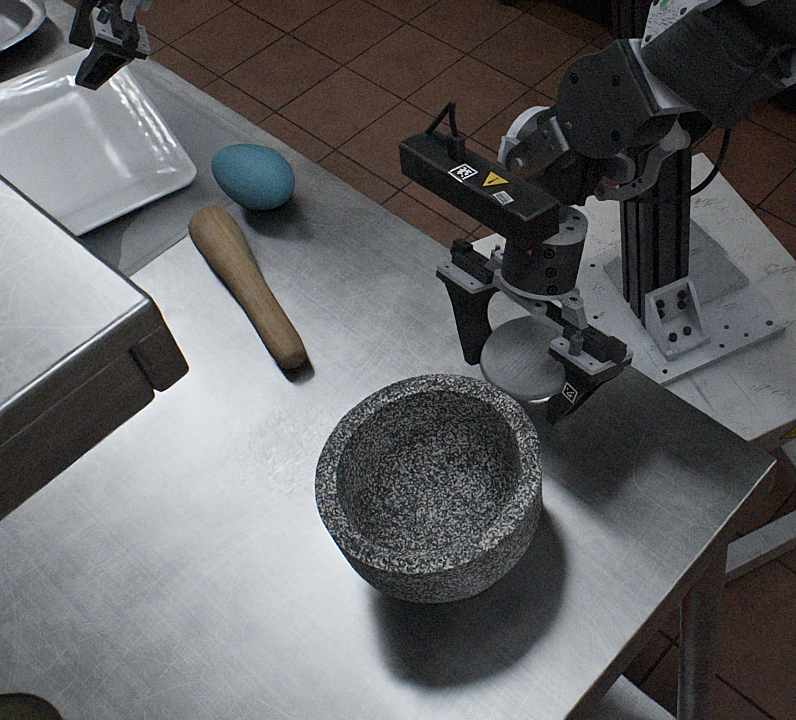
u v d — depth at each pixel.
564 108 0.704
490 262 0.841
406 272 0.978
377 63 2.537
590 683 0.730
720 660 1.586
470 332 0.866
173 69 2.558
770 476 0.839
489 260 0.841
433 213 2.209
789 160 2.261
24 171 1.079
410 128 2.382
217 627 0.768
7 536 0.822
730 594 1.651
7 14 1.261
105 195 1.046
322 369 0.911
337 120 2.411
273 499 0.833
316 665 0.746
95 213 1.017
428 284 0.967
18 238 0.314
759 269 1.453
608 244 1.495
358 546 0.691
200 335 0.941
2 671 0.754
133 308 0.295
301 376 0.907
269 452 0.860
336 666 0.745
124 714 0.731
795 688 1.555
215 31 2.648
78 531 0.822
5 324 0.293
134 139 1.089
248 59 2.569
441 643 0.753
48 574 0.800
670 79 0.655
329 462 0.734
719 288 1.398
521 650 0.747
